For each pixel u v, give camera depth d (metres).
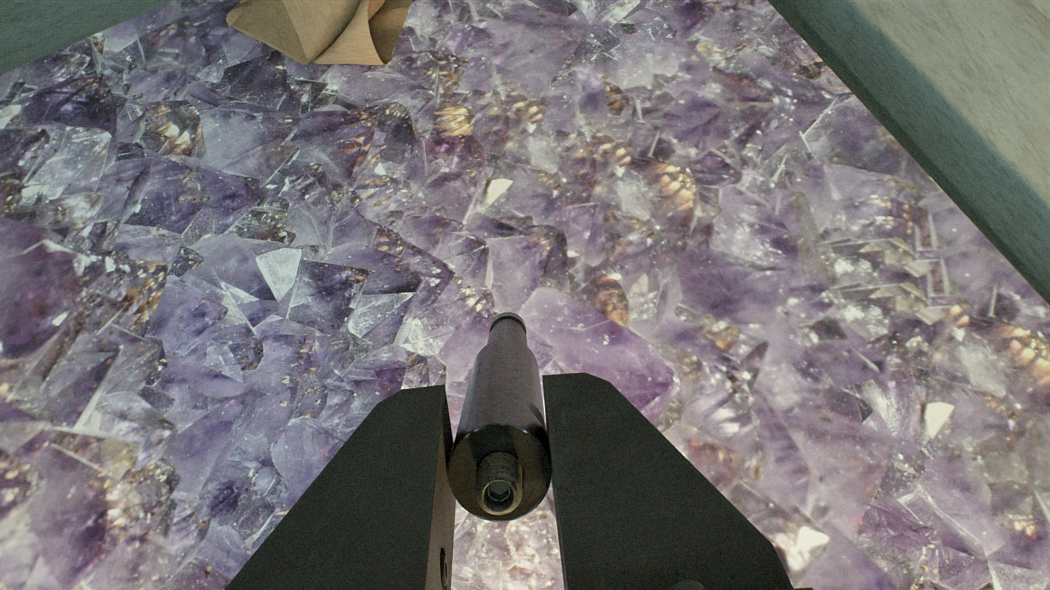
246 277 0.513
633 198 0.515
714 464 0.438
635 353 0.469
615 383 0.463
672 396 0.457
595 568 0.118
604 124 0.542
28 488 0.464
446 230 0.516
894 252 0.484
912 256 0.482
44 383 0.492
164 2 0.855
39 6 0.799
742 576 0.115
